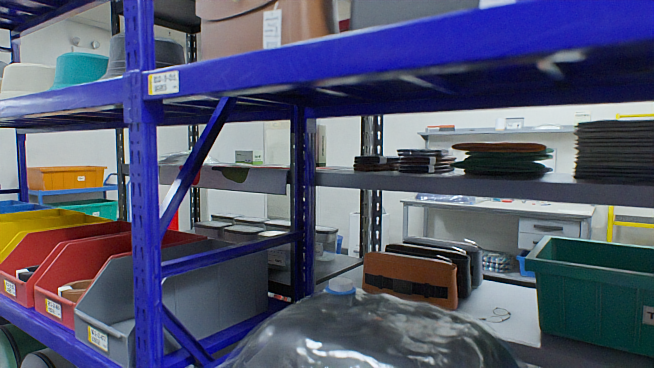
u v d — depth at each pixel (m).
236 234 1.485
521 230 3.307
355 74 0.462
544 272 0.868
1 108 1.101
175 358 0.878
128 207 4.309
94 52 4.397
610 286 0.816
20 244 1.331
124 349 0.829
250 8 0.642
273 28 0.614
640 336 0.800
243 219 1.714
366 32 0.449
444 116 4.176
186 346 0.831
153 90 0.688
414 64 0.419
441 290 1.009
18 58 2.240
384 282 1.081
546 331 0.901
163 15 1.824
